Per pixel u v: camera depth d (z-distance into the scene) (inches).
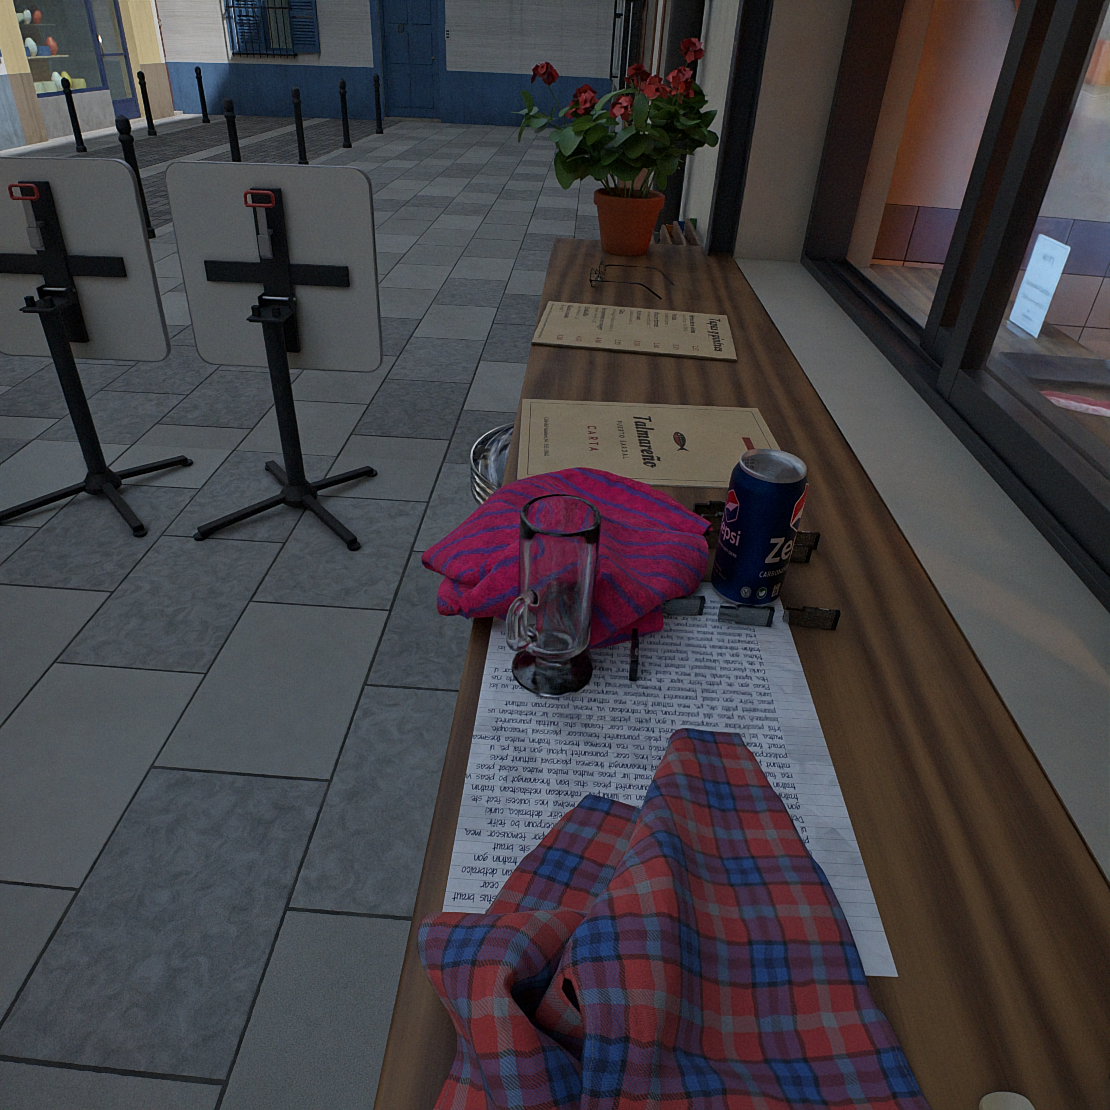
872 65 56.29
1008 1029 14.35
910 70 57.30
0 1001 49.76
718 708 21.22
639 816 17.17
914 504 31.29
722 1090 12.55
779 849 17.30
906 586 26.46
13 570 89.16
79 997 50.38
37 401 128.38
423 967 13.87
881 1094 13.26
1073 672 23.07
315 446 118.59
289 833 61.98
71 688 73.99
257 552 94.46
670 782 17.95
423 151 411.70
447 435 123.69
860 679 22.45
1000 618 25.17
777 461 23.63
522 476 31.57
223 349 96.08
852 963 15.22
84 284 92.32
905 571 27.22
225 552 94.15
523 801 18.38
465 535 25.14
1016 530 29.95
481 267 211.83
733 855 17.01
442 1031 14.00
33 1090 45.57
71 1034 48.42
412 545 97.23
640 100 55.24
